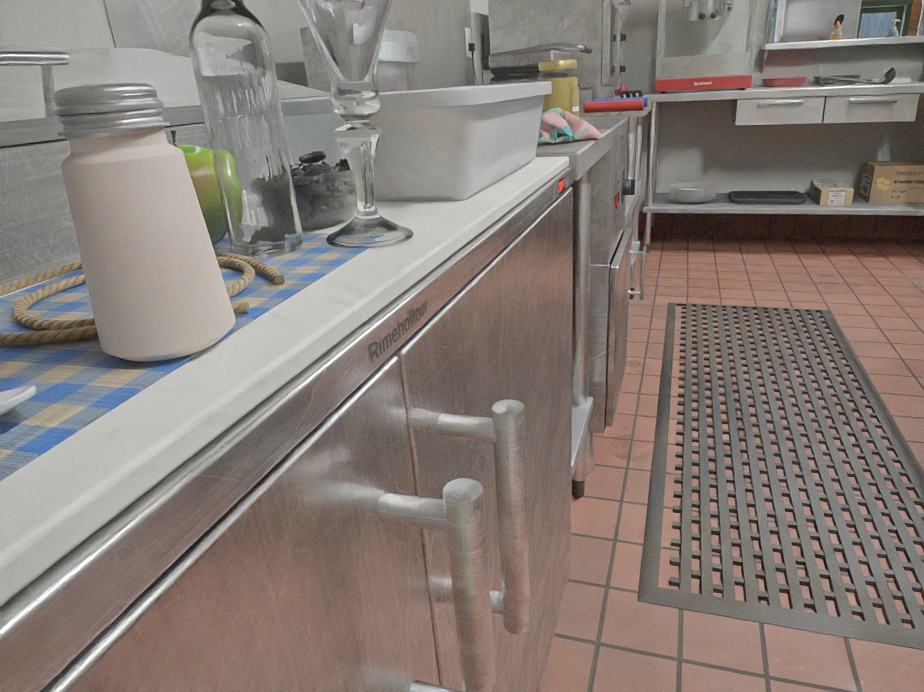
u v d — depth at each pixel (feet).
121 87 0.734
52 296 1.198
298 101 1.810
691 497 5.085
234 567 0.757
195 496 0.680
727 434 5.987
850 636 3.761
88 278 0.805
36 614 0.507
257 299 1.090
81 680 0.556
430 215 1.729
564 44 7.650
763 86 11.907
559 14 8.736
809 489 5.072
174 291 0.812
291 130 1.931
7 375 0.841
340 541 1.010
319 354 0.941
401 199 1.970
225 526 0.741
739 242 12.577
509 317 1.952
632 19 12.132
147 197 0.768
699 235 13.301
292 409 0.848
